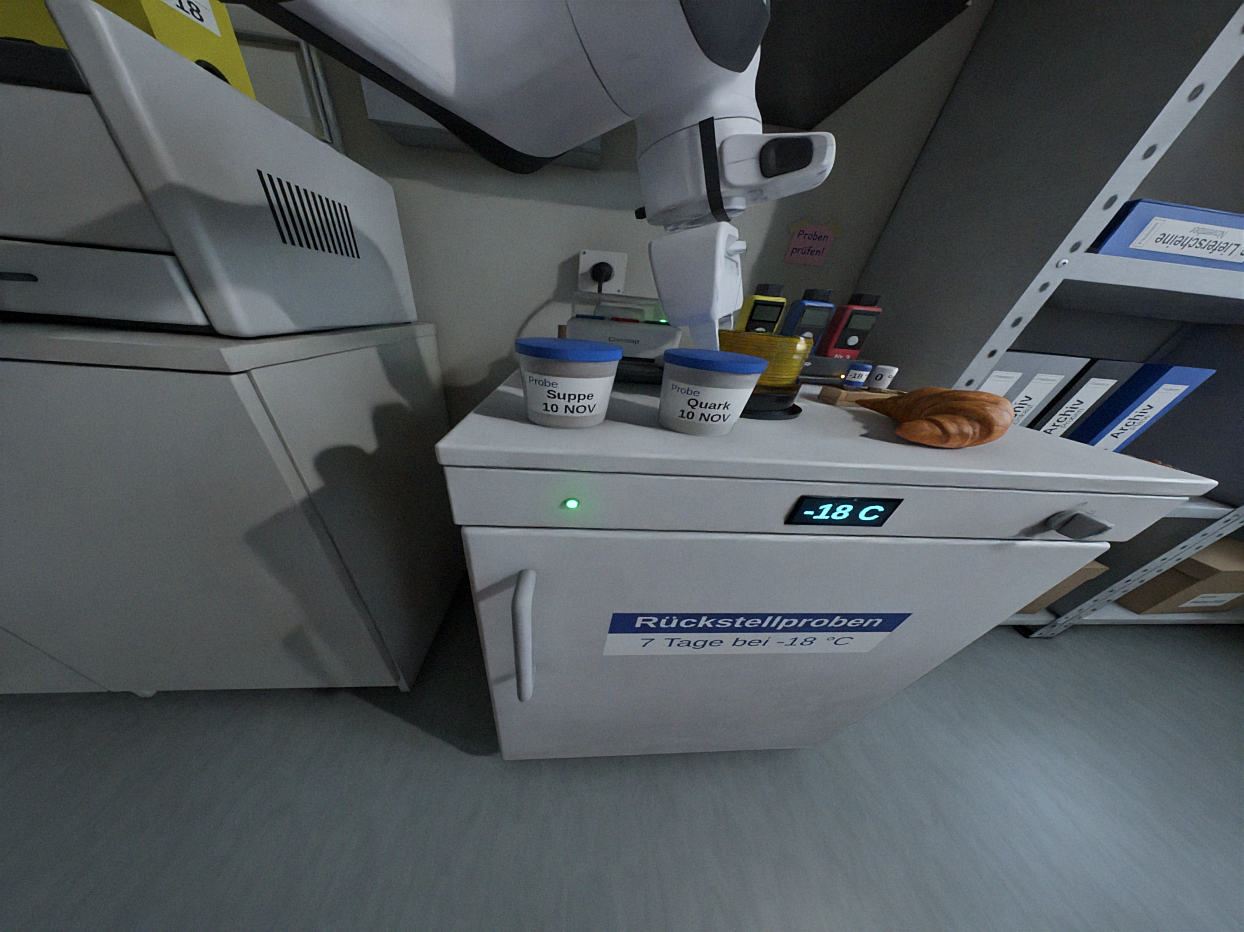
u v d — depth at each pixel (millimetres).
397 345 570
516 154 231
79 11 211
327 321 422
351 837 534
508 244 628
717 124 226
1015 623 952
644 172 261
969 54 519
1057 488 258
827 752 694
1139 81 349
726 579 306
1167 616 998
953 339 505
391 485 588
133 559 432
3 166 251
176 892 473
